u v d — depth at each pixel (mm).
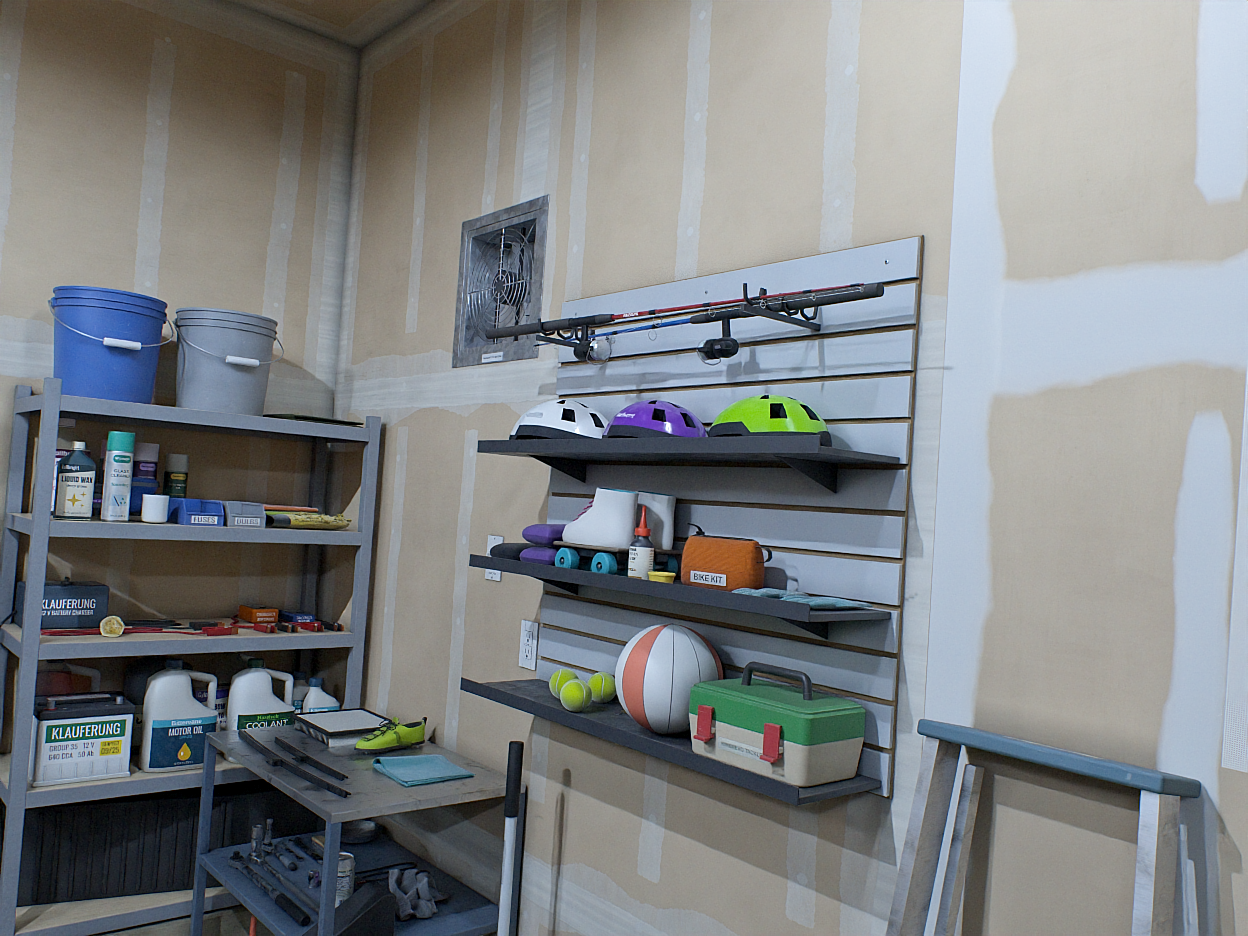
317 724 2750
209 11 3174
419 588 2920
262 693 2929
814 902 1779
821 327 1840
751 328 1972
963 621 1600
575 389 2392
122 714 2688
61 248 2915
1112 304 1458
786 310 1780
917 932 1489
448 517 2826
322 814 2147
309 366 3404
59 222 2911
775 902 1845
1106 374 1457
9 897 2487
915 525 1680
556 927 2325
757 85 2034
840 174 1855
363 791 2287
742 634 1931
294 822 2998
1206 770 1320
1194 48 1398
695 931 1992
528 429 2157
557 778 2363
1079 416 1483
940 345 1669
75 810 2710
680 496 2090
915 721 1653
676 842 2050
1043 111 1561
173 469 3023
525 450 2150
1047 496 1511
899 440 1695
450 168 2963
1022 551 1534
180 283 3130
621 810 2184
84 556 2968
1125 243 1450
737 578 1804
